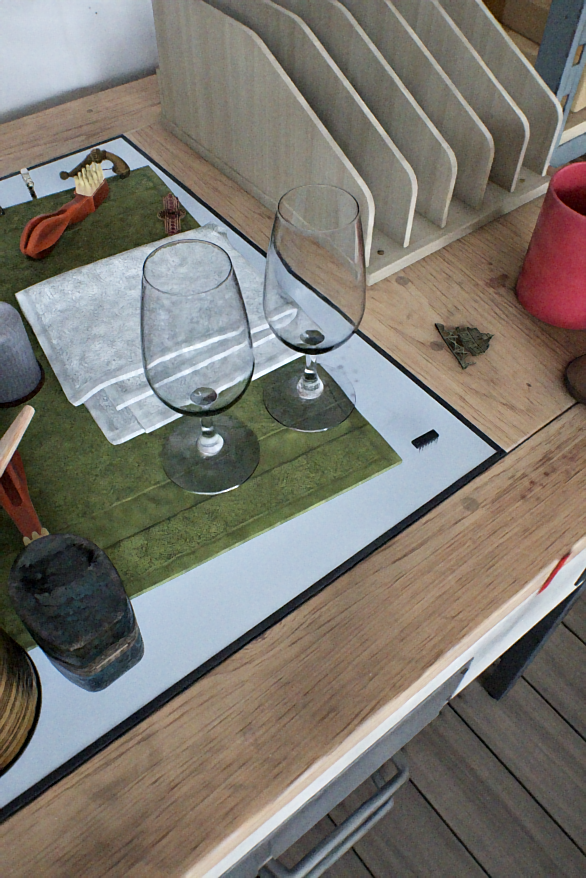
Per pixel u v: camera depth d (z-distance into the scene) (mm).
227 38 582
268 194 648
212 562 431
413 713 445
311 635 403
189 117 694
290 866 1110
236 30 567
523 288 569
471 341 545
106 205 651
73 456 474
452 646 400
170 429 489
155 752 363
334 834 528
